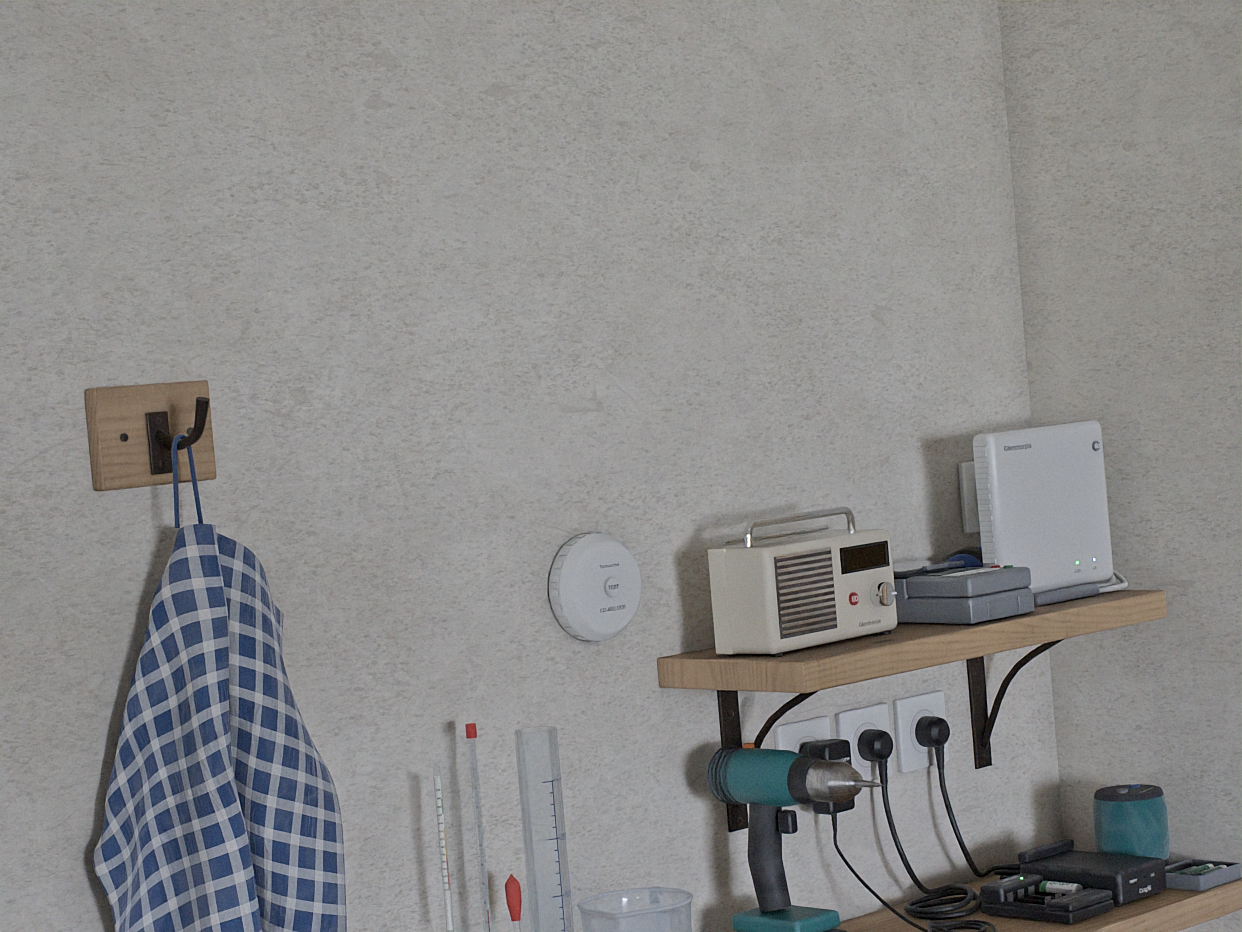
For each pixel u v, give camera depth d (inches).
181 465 93.58
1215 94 119.08
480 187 104.57
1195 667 122.35
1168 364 122.06
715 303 113.40
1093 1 123.40
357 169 100.40
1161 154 121.40
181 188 94.92
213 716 91.17
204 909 91.19
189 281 95.02
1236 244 118.93
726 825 112.77
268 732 92.15
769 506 115.26
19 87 90.54
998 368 126.44
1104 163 123.70
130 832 90.85
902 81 122.34
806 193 117.58
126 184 93.34
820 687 104.88
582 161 108.37
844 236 119.22
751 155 115.25
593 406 108.32
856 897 118.25
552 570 106.13
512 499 105.15
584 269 108.24
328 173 99.45
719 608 108.08
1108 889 115.72
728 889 112.72
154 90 94.28
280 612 96.94
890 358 121.09
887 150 121.44
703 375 112.75
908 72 122.65
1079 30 124.10
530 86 106.56
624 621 107.21
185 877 92.09
